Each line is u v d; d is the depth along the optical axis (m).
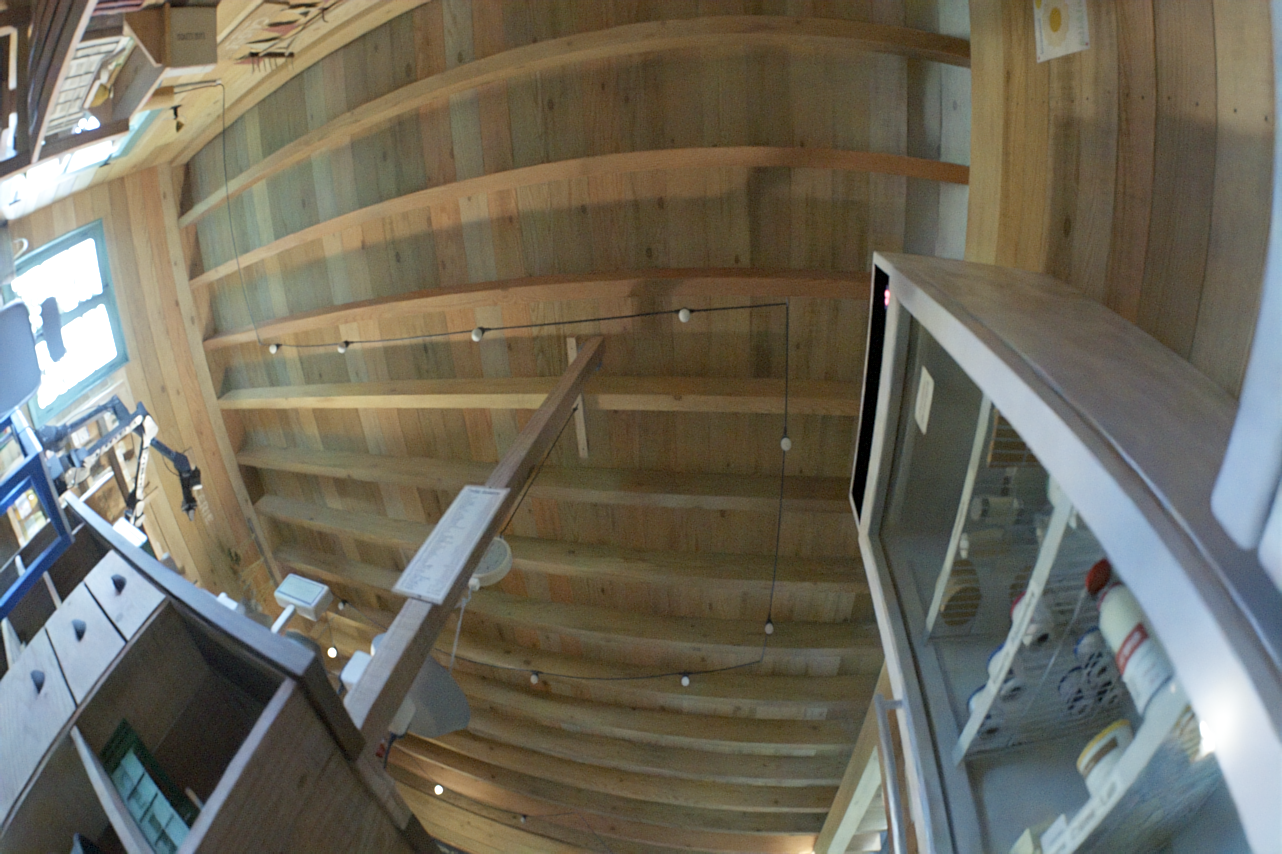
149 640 0.573
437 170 2.229
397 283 2.533
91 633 0.503
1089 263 0.894
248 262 2.448
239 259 2.454
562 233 2.262
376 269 2.521
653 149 2.029
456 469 2.844
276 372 3.027
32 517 1.157
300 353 2.897
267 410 3.218
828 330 2.198
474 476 2.764
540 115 2.045
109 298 1.898
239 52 1.457
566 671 3.340
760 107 1.866
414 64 2.007
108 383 1.921
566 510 2.923
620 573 2.773
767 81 1.813
